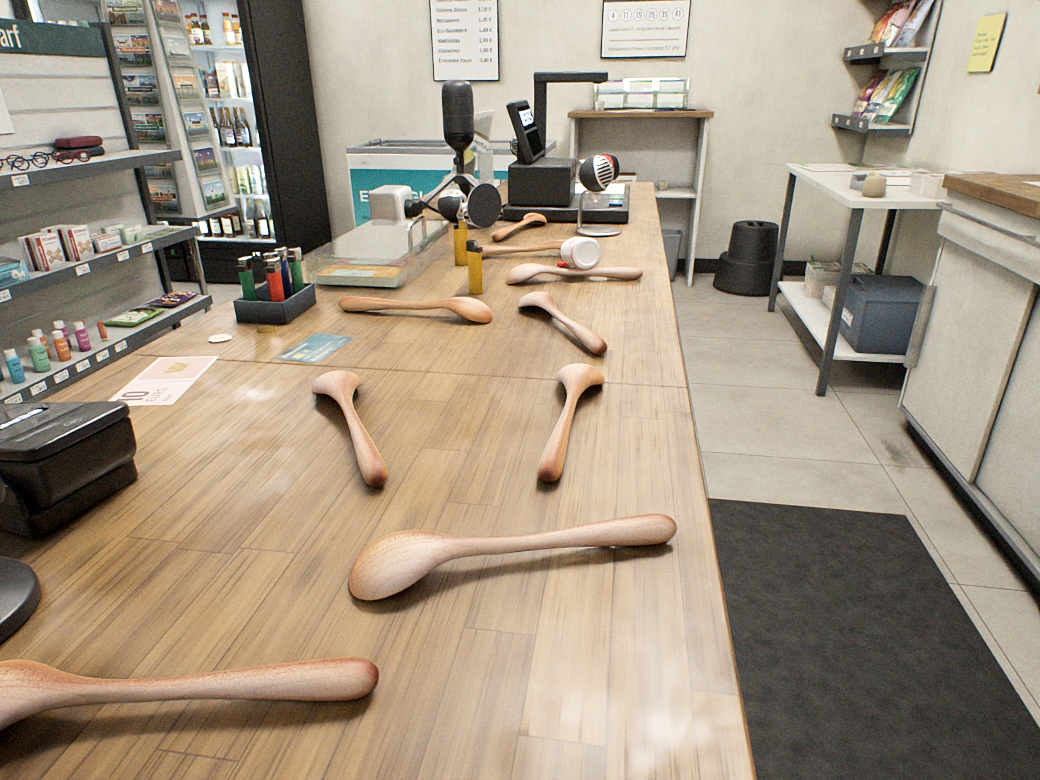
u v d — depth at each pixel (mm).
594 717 329
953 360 2098
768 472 2242
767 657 1521
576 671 354
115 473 509
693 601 401
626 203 1512
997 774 1269
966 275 2053
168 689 326
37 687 318
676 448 568
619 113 3877
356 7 4249
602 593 408
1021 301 1766
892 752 1308
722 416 2617
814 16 3873
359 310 908
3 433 467
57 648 373
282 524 474
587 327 850
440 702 337
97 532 469
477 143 1936
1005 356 1822
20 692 315
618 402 650
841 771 1273
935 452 2170
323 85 4479
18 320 2102
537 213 1475
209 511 490
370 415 629
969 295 2028
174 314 2501
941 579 1755
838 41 3904
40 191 2153
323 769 305
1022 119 2470
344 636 378
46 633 383
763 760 1293
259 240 4305
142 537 463
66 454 452
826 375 2734
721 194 4351
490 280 1056
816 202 4278
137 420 624
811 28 3899
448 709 334
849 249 2519
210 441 586
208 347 795
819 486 2163
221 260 4344
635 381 695
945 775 1266
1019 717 1380
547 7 4073
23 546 455
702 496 502
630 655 364
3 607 382
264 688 327
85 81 2303
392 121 4502
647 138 4259
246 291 865
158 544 456
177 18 2607
